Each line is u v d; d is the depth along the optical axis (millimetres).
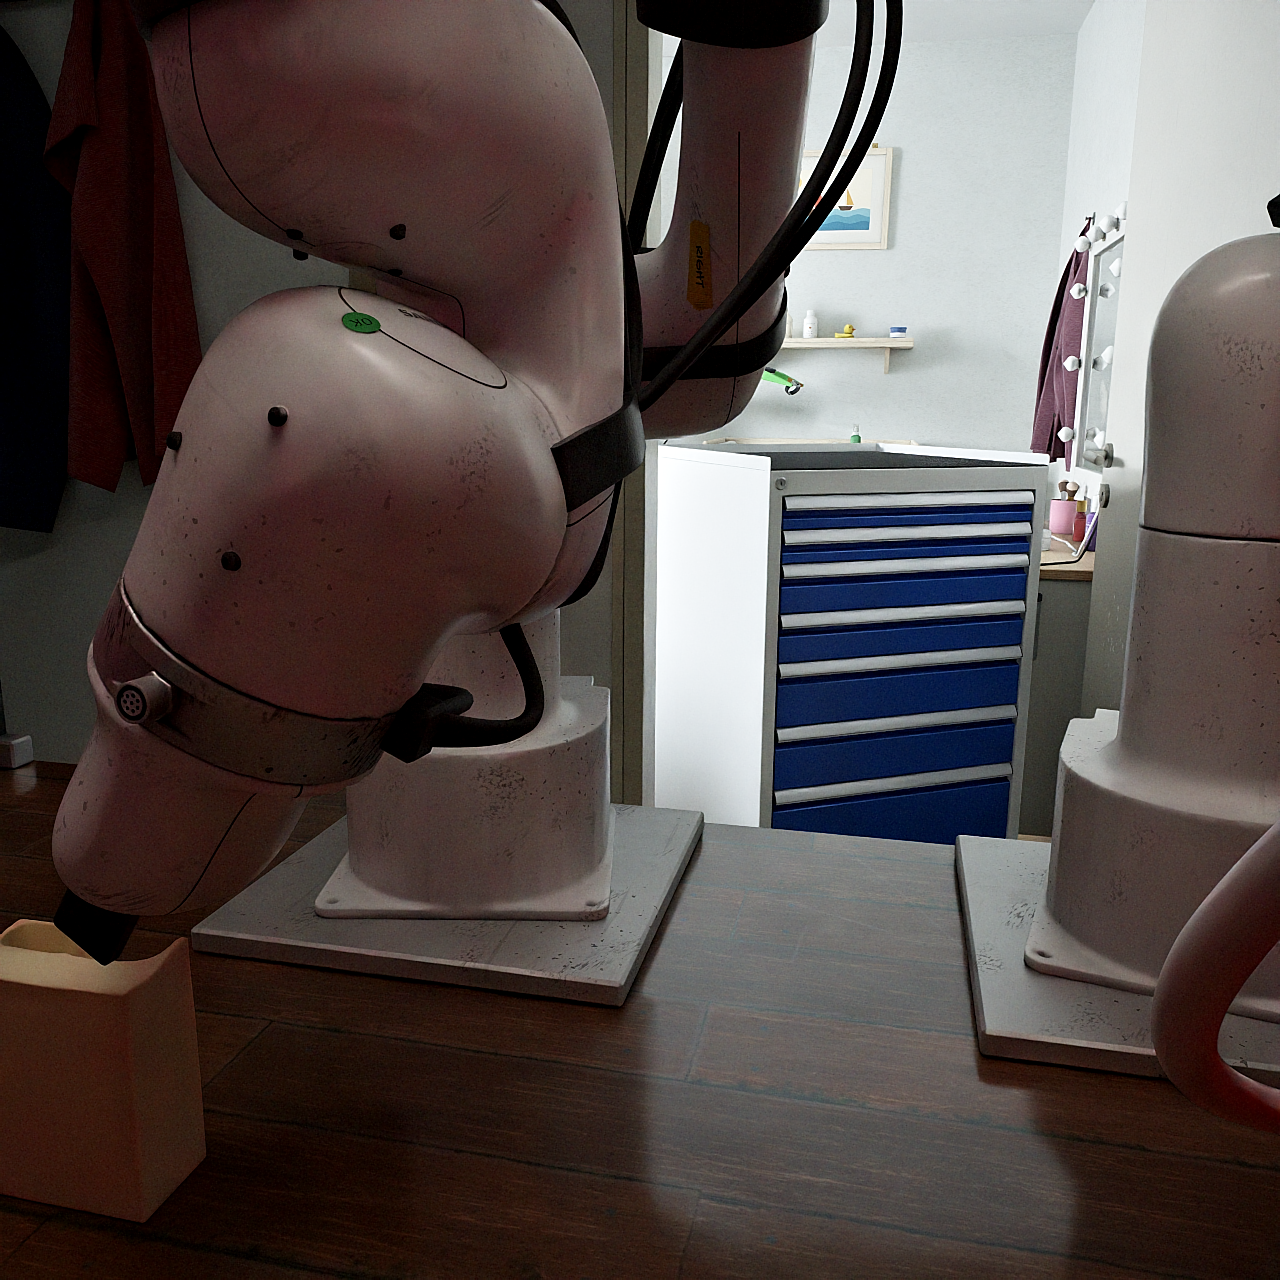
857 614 1976
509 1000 434
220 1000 432
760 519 1908
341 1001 432
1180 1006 151
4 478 1634
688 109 403
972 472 1999
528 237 283
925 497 1975
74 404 1597
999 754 2149
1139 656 436
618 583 1574
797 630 1953
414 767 465
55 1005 307
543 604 300
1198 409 399
